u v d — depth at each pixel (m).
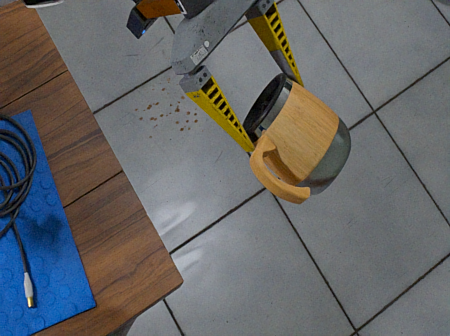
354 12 2.180
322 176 0.773
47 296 1.059
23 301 1.055
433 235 1.913
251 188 1.945
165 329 1.791
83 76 2.054
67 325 1.048
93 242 1.098
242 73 2.080
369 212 1.932
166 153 1.974
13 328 1.039
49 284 1.066
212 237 1.888
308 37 2.137
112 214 1.117
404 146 2.013
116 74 2.061
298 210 1.926
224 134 2.003
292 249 1.883
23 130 1.153
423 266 1.878
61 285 1.066
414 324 1.817
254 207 1.925
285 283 1.847
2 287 1.061
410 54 2.131
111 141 1.981
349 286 1.851
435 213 1.938
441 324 1.819
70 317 1.053
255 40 2.125
